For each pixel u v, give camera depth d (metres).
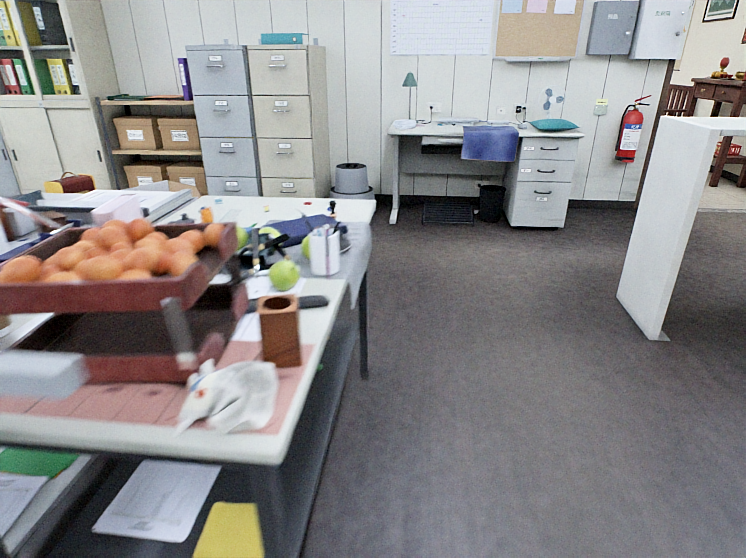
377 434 1.699
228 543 1.056
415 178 4.274
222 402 0.670
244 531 1.083
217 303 0.981
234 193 3.871
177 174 4.128
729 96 4.671
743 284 2.802
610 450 1.625
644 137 3.915
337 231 1.146
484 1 3.622
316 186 3.792
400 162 4.089
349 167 3.929
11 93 4.022
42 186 4.228
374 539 1.328
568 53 3.702
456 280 2.866
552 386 1.942
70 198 1.835
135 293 0.685
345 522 1.377
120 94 4.224
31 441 0.683
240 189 3.850
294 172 3.739
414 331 2.336
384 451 1.625
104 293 0.686
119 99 3.881
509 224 3.818
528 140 3.391
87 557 1.032
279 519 0.758
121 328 0.904
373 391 1.918
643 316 2.322
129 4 3.910
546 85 3.828
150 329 0.896
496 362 2.096
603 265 3.064
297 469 1.253
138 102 3.828
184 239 0.856
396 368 2.059
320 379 1.604
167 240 0.885
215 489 1.196
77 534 1.082
